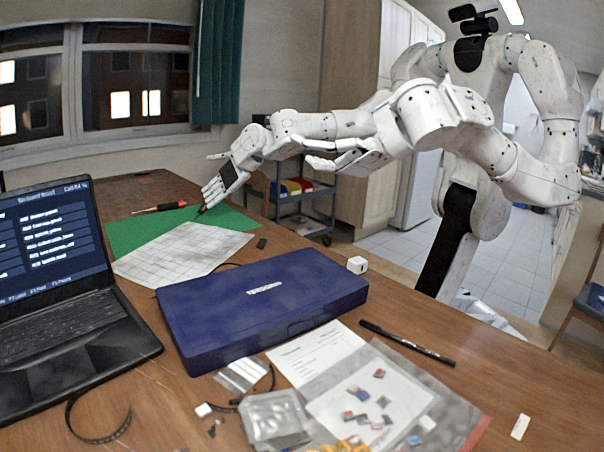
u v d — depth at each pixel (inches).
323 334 17.73
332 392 13.53
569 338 51.34
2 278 13.16
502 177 18.13
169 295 17.63
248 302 17.78
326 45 90.53
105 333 14.95
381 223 111.28
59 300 16.48
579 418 9.36
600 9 46.82
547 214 152.63
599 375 11.63
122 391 11.94
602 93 77.90
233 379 13.96
